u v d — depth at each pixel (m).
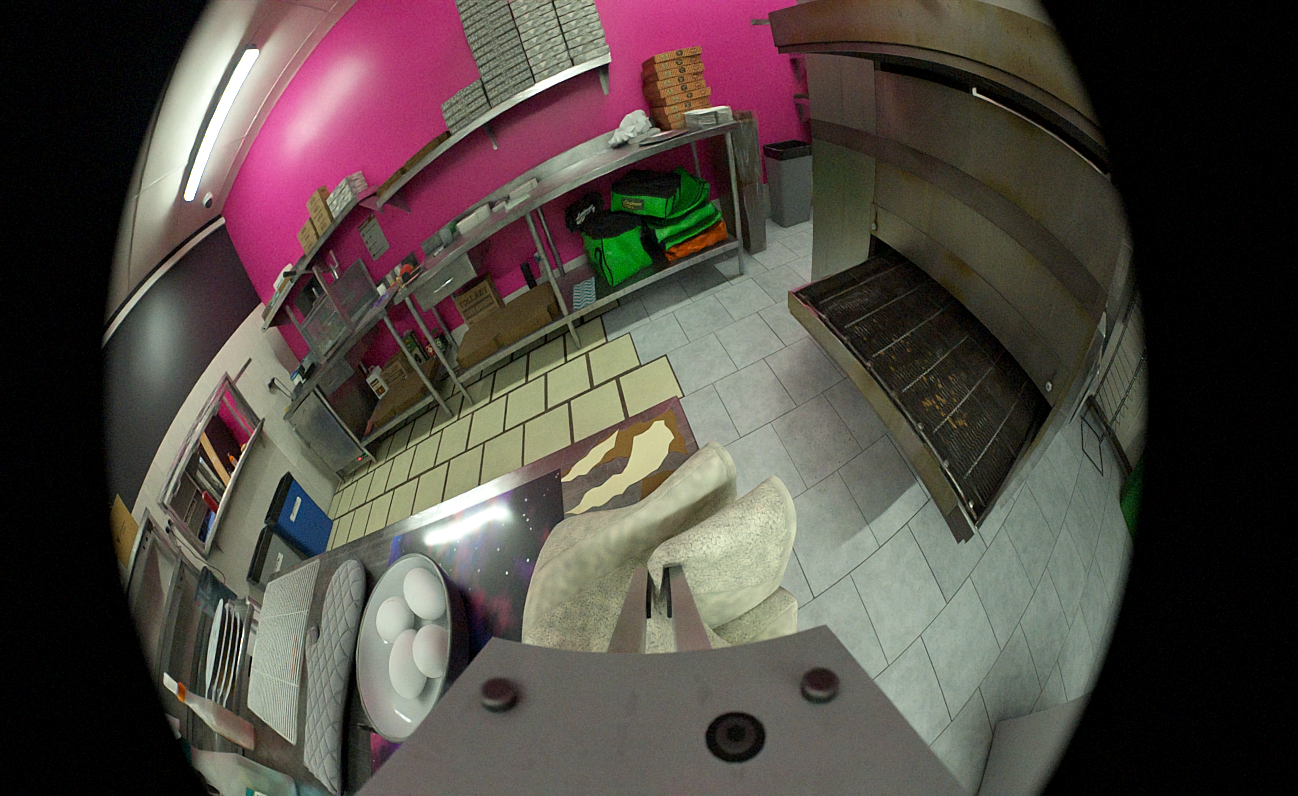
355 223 1.691
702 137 1.473
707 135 1.469
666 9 1.430
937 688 0.432
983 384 0.480
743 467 1.228
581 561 0.214
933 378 0.595
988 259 0.384
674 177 1.903
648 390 1.675
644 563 0.226
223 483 1.647
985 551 0.552
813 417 1.237
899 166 0.600
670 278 2.323
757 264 2.094
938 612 0.571
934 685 0.445
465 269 1.621
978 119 0.249
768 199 2.416
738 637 0.168
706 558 0.141
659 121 1.799
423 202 1.830
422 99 1.414
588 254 2.069
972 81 0.189
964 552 0.612
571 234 2.301
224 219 0.902
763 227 2.075
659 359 1.797
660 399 1.608
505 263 2.294
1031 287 0.254
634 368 1.821
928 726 0.378
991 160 0.264
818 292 0.875
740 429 1.341
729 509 0.157
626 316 2.184
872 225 0.817
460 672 0.193
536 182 1.850
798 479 1.105
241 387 1.252
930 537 0.726
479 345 1.979
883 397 0.585
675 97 1.560
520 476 0.342
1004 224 0.294
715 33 1.559
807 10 0.336
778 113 1.967
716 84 1.803
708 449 0.239
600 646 0.200
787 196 2.141
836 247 1.087
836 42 0.329
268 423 1.544
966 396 0.467
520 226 2.164
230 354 1.132
